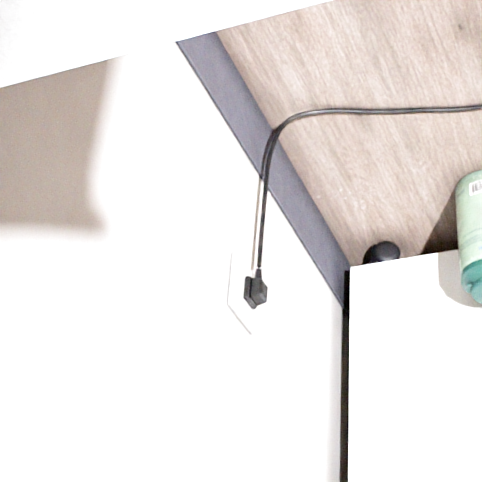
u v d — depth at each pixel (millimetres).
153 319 1150
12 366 885
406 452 1602
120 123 1158
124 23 404
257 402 1397
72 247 1013
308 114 1590
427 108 1579
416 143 1652
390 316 1752
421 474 1572
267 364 1458
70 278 999
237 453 1304
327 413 1673
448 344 1679
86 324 1012
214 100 1433
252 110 1570
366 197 1774
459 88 1544
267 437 1409
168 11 398
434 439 1596
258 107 1599
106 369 1033
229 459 1277
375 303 1779
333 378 1737
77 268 1015
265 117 1624
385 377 1690
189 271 1263
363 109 1592
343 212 1813
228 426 1292
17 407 881
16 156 948
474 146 1648
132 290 1115
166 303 1188
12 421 871
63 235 1001
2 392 865
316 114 1611
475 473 1540
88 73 1108
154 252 1182
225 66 1492
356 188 1756
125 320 1088
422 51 1487
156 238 1193
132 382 1079
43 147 995
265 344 1464
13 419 873
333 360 1755
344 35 1472
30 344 916
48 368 936
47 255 968
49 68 427
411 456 1595
